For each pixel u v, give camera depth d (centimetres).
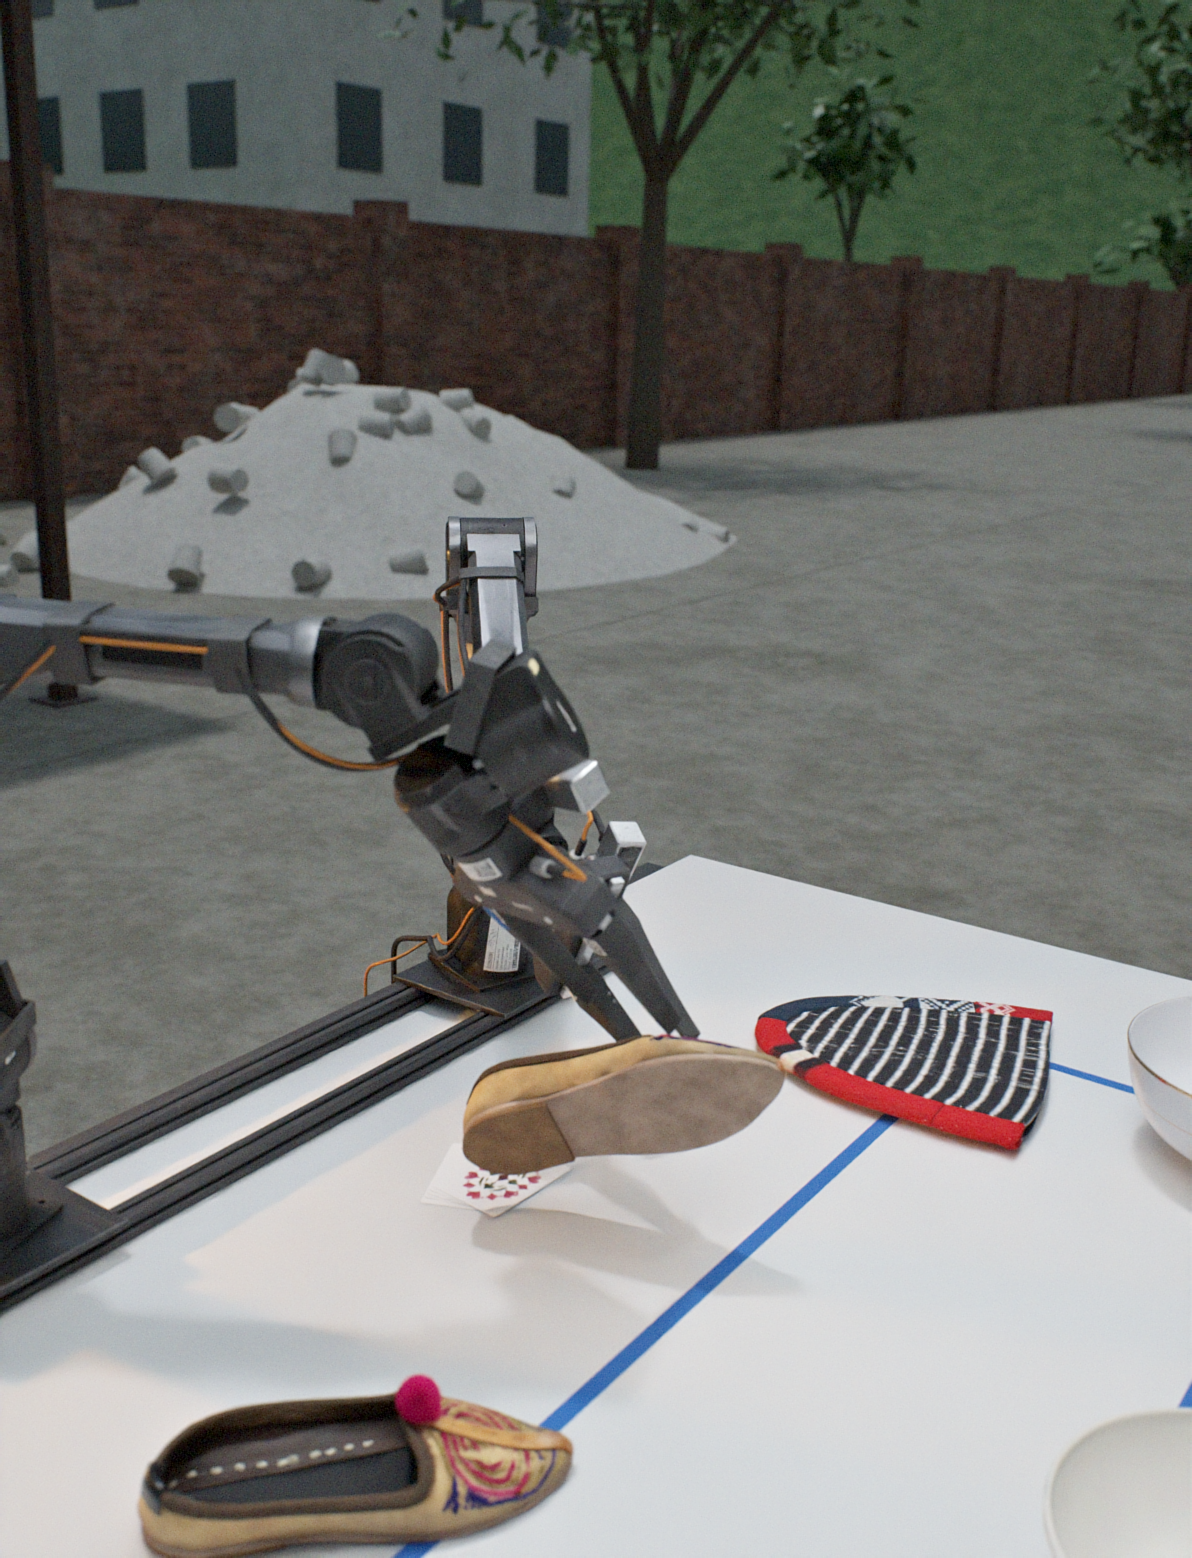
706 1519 85.4
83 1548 82.4
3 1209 103.2
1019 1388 96.6
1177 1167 122.5
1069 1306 104.8
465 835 93.1
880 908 175.2
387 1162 120.5
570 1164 120.8
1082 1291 106.4
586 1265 108.0
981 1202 116.9
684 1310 103.3
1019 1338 101.3
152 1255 108.0
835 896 178.5
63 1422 91.7
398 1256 108.5
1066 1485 82.3
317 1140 123.4
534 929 106.0
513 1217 113.6
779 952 162.3
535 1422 92.6
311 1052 136.2
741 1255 109.6
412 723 89.8
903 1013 144.1
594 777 96.4
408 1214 113.6
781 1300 104.7
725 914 172.3
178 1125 124.5
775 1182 119.0
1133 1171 121.7
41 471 564.8
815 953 162.3
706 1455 90.2
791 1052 136.0
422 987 146.1
